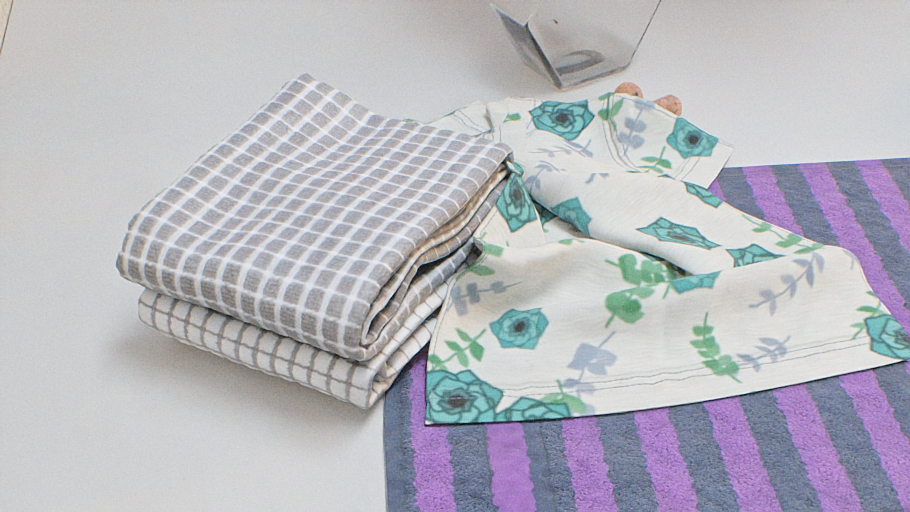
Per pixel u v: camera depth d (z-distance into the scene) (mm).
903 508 406
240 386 471
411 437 440
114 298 518
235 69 686
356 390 435
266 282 418
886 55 675
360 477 430
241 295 423
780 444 432
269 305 417
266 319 422
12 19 749
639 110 582
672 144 588
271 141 484
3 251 549
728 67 670
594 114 604
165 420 457
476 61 685
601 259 495
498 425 444
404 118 635
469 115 629
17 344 496
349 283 408
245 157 473
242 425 453
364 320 412
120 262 448
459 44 702
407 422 447
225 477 432
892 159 582
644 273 494
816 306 488
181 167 603
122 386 473
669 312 468
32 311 513
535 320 478
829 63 670
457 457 432
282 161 476
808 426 439
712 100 640
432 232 435
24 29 737
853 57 674
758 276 474
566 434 439
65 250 548
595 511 409
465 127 621
